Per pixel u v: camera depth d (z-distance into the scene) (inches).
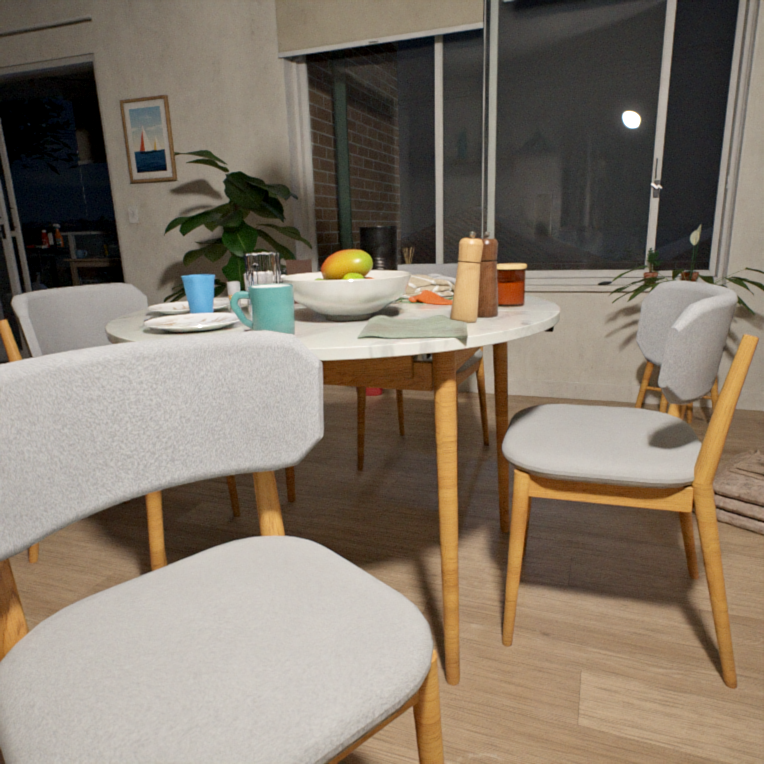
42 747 22.63
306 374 34.60
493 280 50.12
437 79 130.02
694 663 51.77
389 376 46.31
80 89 268.03
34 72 163.52
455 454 46.16
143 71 148.93
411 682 25.95
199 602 30.57
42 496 27.98
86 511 30.02
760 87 107.30
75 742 22.63
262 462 34.97
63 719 23.73
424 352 41.09
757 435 105.70
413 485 89.21
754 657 52.33
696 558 63.35
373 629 28.32
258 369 34.37
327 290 47.55
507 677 50.69
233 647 27.13
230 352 34.00
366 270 52.05
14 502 26.59
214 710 23.73
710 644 54.03
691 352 43.21
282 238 146.89
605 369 128.02
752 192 111.42
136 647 27.42
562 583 63.70
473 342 42.64
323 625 28.54
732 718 46.05
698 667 51.30
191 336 33.84
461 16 120.46
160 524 58.41
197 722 23.21
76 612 30.48
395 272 55.74
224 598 30.80
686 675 50.44
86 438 30.07
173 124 149.64
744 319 116.83
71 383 29.53
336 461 99.54
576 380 130.68
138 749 22.16
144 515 82.38
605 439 51.94
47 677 26.01
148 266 162.85
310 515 80.74
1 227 180.08
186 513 82.54
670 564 66.70
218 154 147.35
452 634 48.95
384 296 49.11
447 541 47.31
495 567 67.04
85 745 22.47
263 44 136.70
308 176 146.96
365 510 81.68
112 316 75.97
